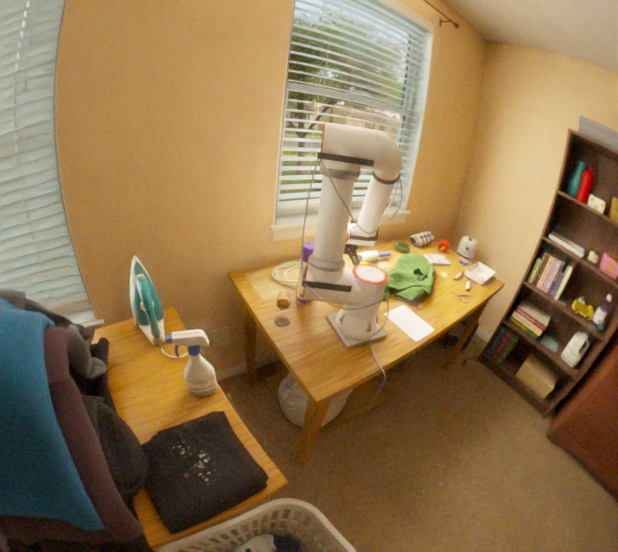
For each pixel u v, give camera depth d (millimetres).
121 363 719
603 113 745
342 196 727
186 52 696
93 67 557
